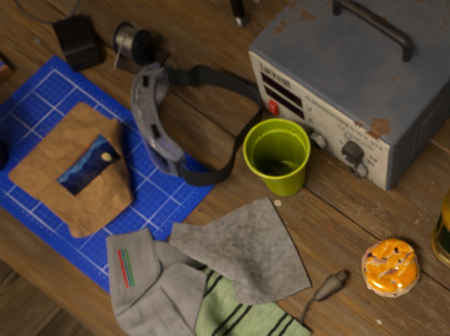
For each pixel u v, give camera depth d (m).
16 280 1.676
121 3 0.873
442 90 0.704
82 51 0.829
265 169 0.797
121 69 0.845
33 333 1.639
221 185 0.804
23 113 0.822
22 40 0.854
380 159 0.718
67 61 0.823
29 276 0.766
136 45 0.798
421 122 0.713
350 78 0.695
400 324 0.761
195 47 0.857
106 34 0.859
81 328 1.645
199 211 0.794
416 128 0.711
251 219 0.787
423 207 0.802
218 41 0.860
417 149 0.783
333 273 0.776
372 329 0.758
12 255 0.773
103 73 0.843
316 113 0.727
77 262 0.770
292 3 0.719
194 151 0.816
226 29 0.866
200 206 0.796
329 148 0.793
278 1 0.880
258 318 0.756
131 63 0.841
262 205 0.793
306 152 0.742
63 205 0.743
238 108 0.834
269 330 0.753
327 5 0.719
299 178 0.761
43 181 0.795
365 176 0.793
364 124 0.681
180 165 0.745
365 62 0.700
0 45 0.851
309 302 0.751
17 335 1.636
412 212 0.800
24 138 0.812
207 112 0.831
